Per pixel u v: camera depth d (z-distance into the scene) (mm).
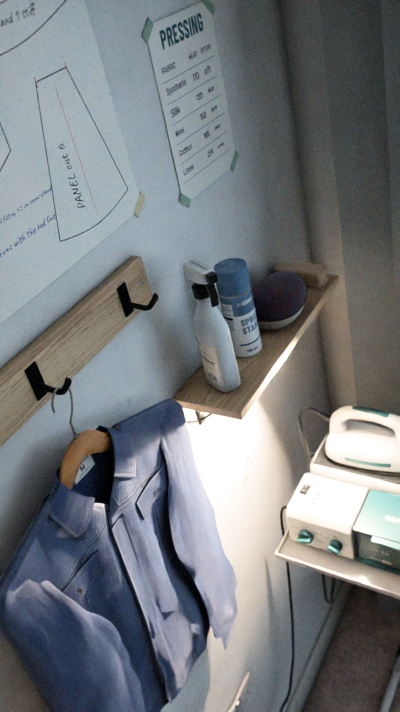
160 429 1134
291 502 1576
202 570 1319
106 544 1025
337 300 1799
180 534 1214
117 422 1136
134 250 1110
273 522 1782
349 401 1995
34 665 940
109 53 997
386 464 1537
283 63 1469
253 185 1431
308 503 1563
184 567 1288
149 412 1100
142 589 1133
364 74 1333
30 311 931
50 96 909
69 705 1024
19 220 891
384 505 1507
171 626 1263
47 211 931
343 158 1414
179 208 1206
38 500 999
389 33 1224
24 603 902
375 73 1338
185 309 1270
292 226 1628
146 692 1242
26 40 861
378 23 1290
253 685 1789
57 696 994
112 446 1035
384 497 1525
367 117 1380
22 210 893
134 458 1066
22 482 965
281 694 2007
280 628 1927
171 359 1251
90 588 1027
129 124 1057
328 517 1519
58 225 952
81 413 1053
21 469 960
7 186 867
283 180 1550
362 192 1463
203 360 1246
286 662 2007
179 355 1274
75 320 984
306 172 1623
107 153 1020
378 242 1539
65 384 893
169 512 1174
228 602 1457
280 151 1516
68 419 1029
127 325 1122
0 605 871
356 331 1659
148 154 1108
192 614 1329
